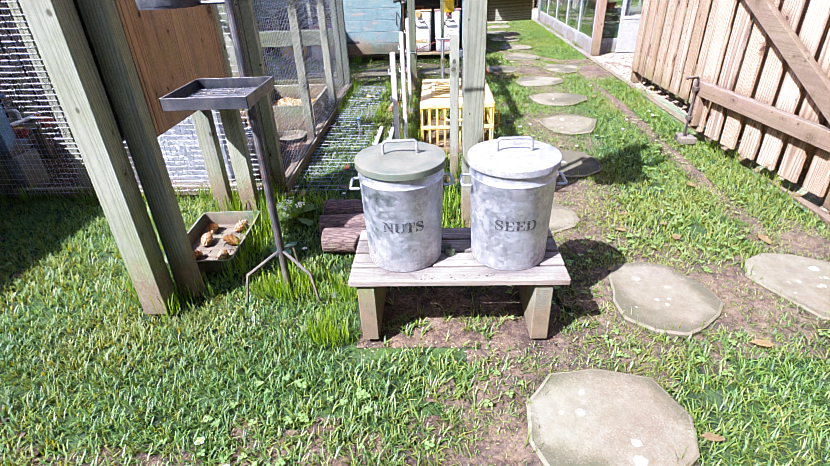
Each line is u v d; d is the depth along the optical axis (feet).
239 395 4.227
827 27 6.425
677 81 10.449
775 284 5.160
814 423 3.719
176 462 3.655
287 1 7.867
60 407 4.144
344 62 12.677
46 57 3.834
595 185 7.550
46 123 8.950
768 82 7.113
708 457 3.533
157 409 4.133
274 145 7.266
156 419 4.042
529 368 4.318
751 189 7.344
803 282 5.172
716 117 8.282
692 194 7.273
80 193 7.740
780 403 3.929
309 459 3.633
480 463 3.507
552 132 9.793
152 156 4.547
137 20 4.321
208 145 6.657
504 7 5.228
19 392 4.359
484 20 5.215
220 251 5.927
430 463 3.536
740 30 7.593
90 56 4.024
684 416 3.764
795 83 6.649
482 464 3.499
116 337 4.862
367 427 3.876
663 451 3.513
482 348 4.606
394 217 4.088
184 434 3.903
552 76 14.052
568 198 7.189
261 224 6.513
